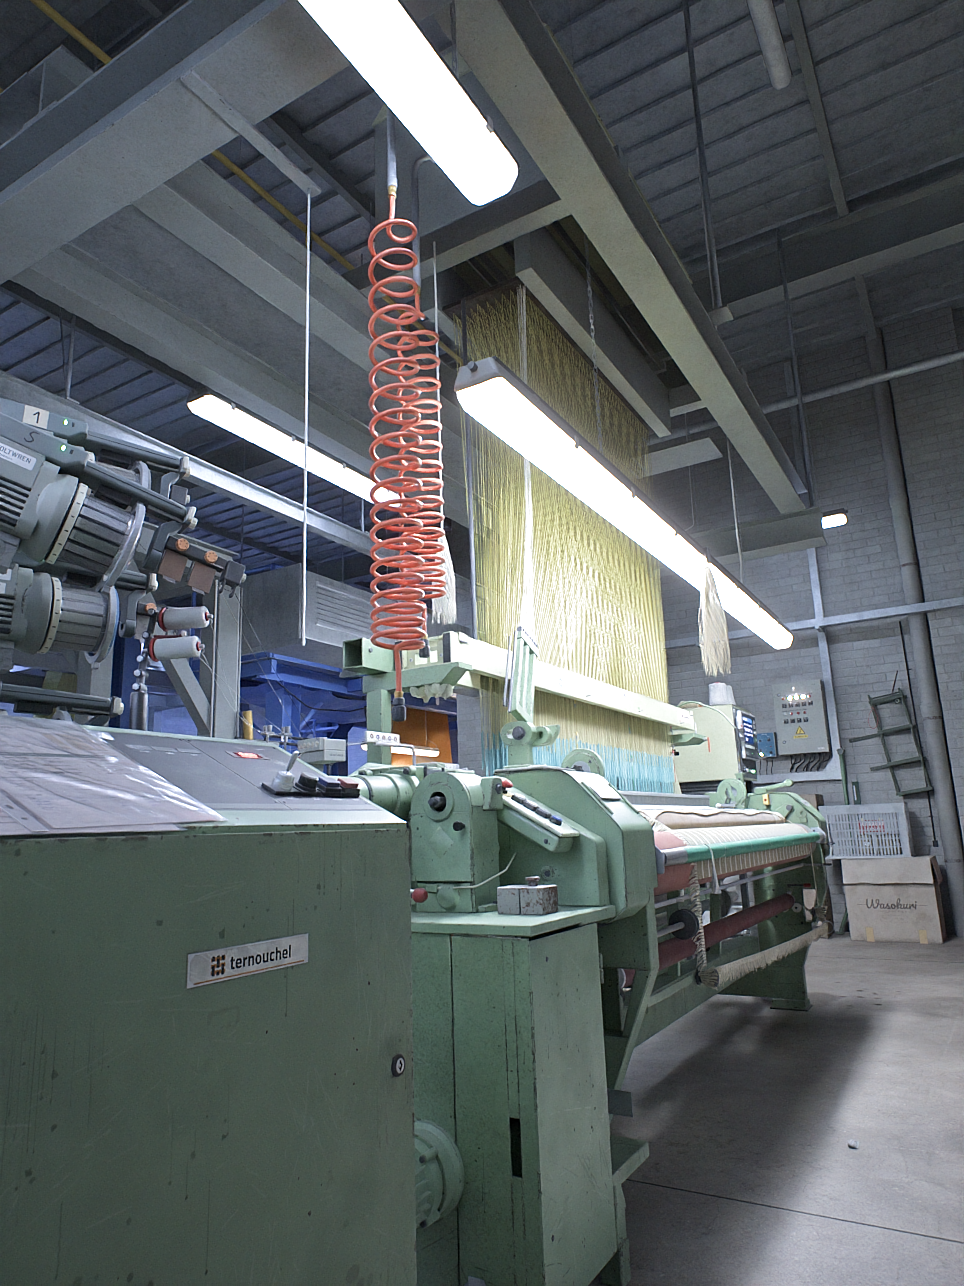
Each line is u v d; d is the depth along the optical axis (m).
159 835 0.868
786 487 5.201
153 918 0.828
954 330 7.075
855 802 6.946
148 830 0.858
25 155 2.483
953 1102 2.704
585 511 3.741
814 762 7.178
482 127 1.886
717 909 3.749
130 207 2.985
